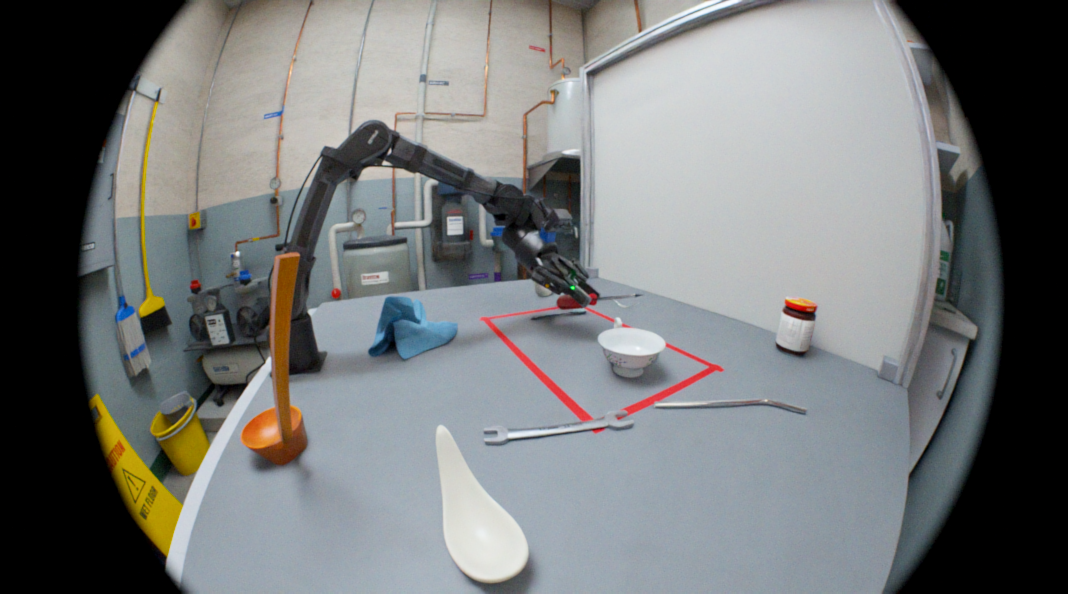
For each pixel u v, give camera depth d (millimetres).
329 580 103
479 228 1656
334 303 772
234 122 899
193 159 793
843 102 282
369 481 209
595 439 287
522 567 130
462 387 385
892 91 162
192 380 866
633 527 177
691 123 658
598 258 1133
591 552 159
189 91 528
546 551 162
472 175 494
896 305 273
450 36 1373
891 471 119
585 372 430
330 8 926
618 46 758
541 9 1539
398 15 1169
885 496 99
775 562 109
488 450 270
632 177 905
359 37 1120
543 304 778
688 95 636
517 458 261
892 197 250
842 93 275
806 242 455
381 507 184
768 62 399
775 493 174
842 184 350
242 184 1059
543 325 625
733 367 416
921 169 166
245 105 903
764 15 339
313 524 145
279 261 129
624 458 256
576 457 262
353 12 1020
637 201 905
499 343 532
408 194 1578
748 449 239
